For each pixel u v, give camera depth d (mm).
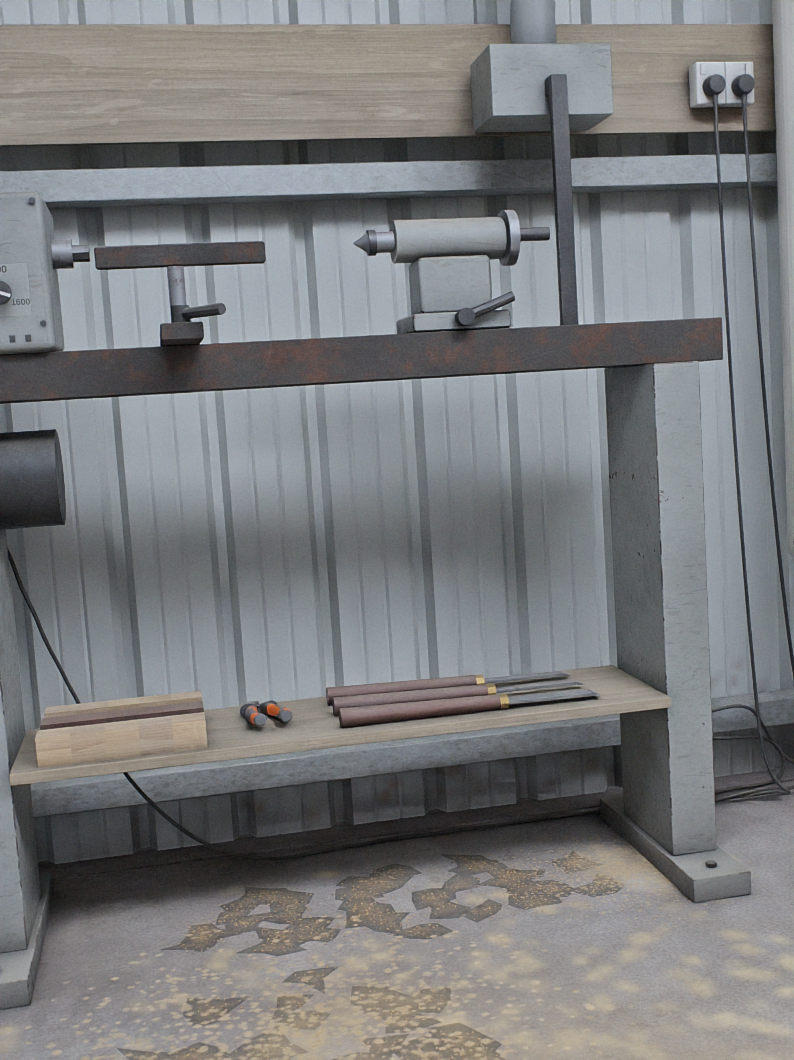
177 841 2330
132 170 2136
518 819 2371
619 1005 1639
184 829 2149
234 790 2272
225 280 2254
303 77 2168
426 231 1936
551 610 2443
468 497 2386
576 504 2433
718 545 2504
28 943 1845
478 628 2414
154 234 2221
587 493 2436
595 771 2493
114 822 2302
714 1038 1542
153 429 2251
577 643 2460
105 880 2191
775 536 2375
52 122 2089
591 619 2462
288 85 2164
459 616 2405
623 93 2291
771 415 2530
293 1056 1562
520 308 2373
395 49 2197
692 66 2283
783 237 2300
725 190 2437
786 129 2265
